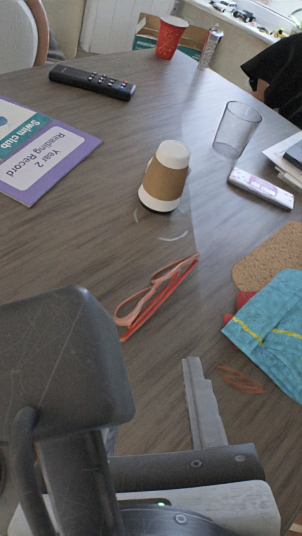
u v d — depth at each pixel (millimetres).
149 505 93
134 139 693
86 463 63
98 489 63
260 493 102
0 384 57
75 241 510
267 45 2002
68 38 2286
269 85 1185
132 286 489
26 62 909
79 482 63
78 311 61
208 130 785
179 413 400
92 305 63
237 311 507
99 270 491
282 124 912
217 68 2293
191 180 658
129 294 480
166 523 83
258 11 2024
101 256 506
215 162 714
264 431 409
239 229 611
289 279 505
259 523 92
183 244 558
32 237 496
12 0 785
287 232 635
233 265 558
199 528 84
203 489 107
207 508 99
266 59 1173
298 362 434
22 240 488
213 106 866
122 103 768
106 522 62
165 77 904
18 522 97
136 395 401
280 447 401
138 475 118
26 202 524
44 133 632
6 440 55
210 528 86
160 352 441
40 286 454
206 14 2136
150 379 417
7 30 816
